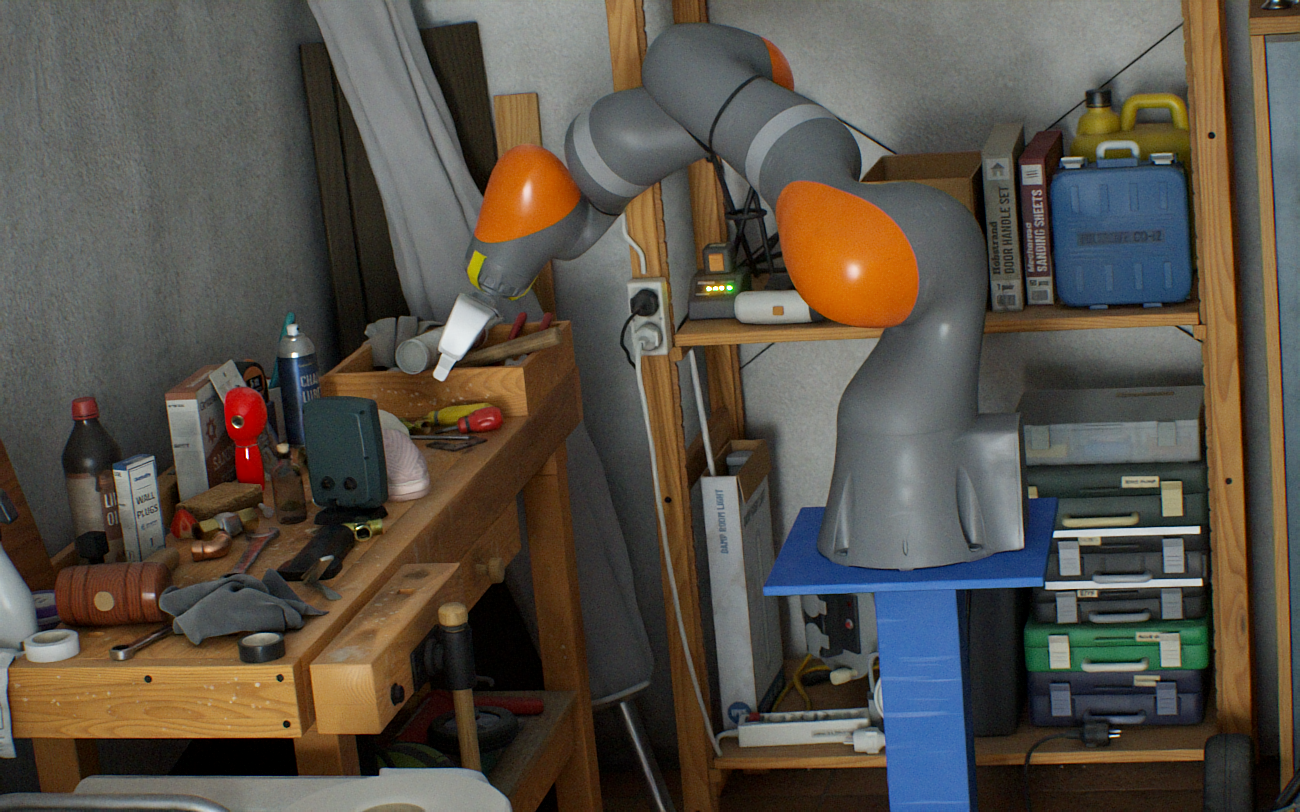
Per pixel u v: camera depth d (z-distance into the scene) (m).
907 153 4.705
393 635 3.170
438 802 2.731
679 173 4.799
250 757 3.724
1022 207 4.254
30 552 3.508
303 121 4.687
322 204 4.690
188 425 3.806
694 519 4.952
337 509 3.644
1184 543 4.328
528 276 3.966
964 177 4.455
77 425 3.554
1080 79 4.611
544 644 4.309
